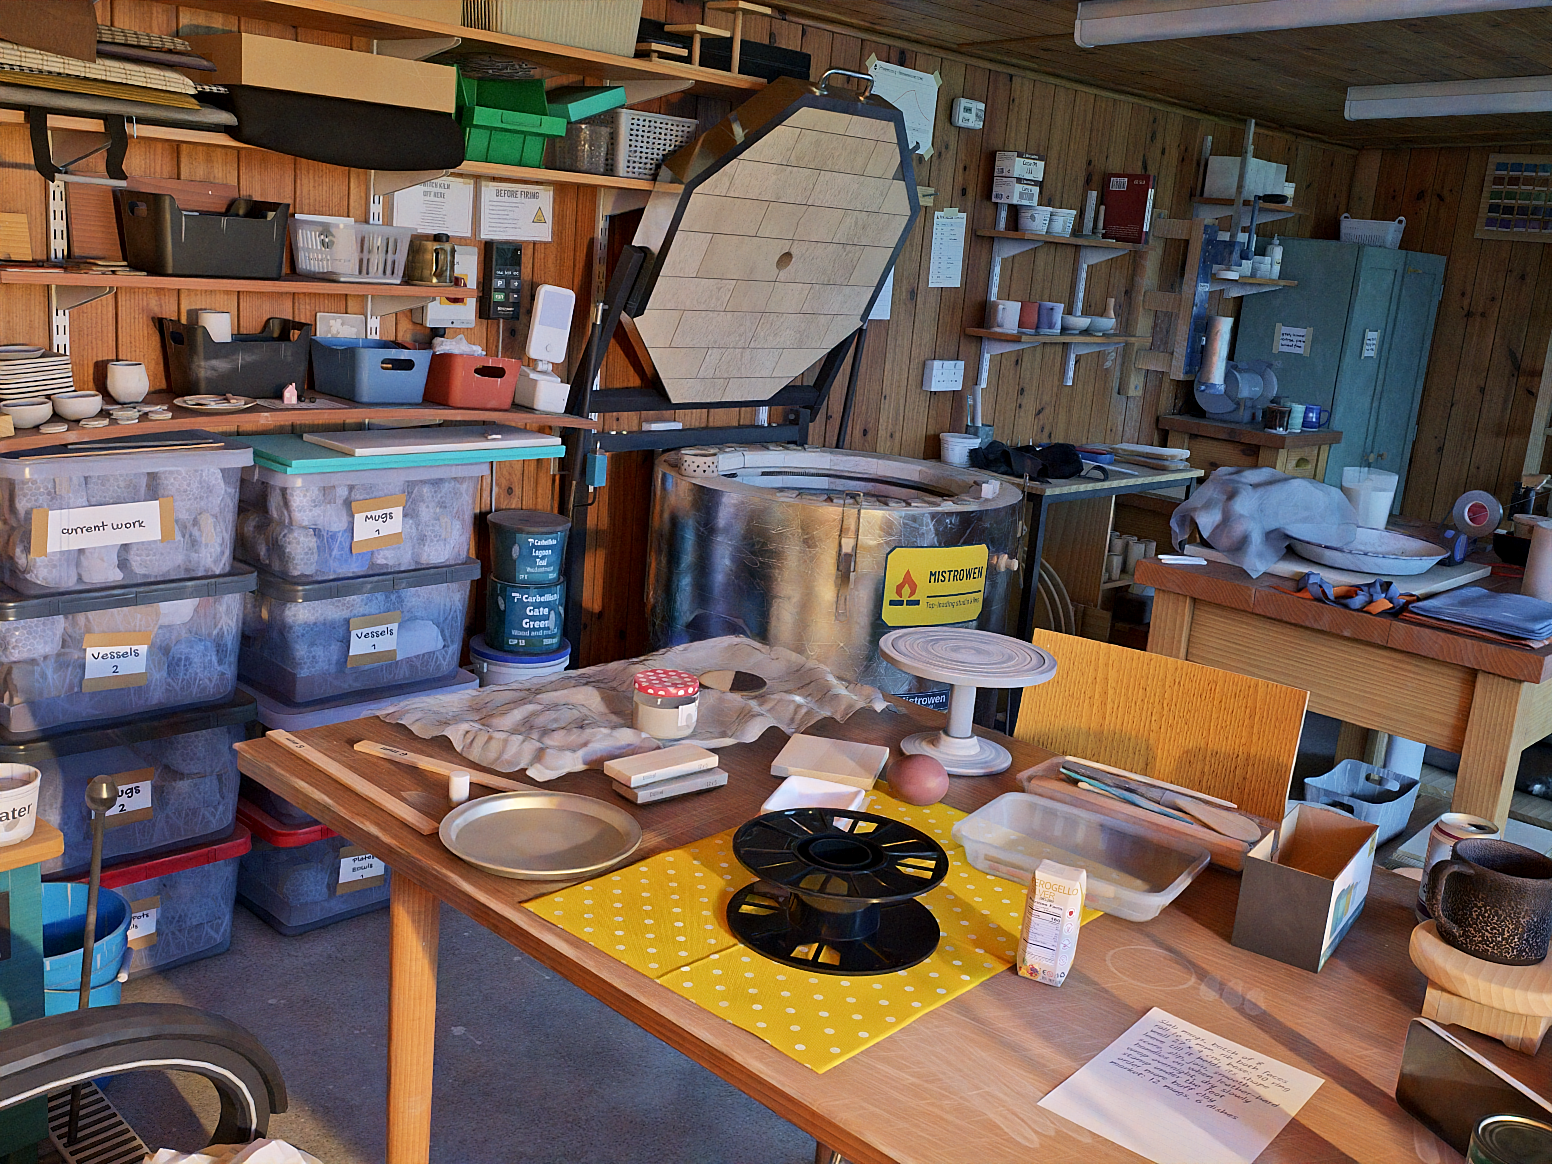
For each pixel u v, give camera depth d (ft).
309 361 9.472
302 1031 8.113
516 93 9.539
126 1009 4.215
